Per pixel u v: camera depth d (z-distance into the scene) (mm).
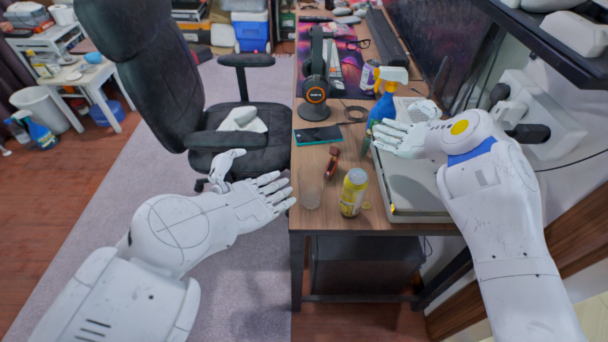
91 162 1713
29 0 1843
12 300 1170
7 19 1716
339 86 1008
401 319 1165
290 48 2868
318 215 670
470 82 886
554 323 268
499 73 759
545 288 283
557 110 565
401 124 619
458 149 394
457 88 817
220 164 397
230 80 2397
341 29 1354
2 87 1735
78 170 1666
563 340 261
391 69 715
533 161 646
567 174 564
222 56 1294
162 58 937
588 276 558
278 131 1244
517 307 285
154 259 244
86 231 1389
